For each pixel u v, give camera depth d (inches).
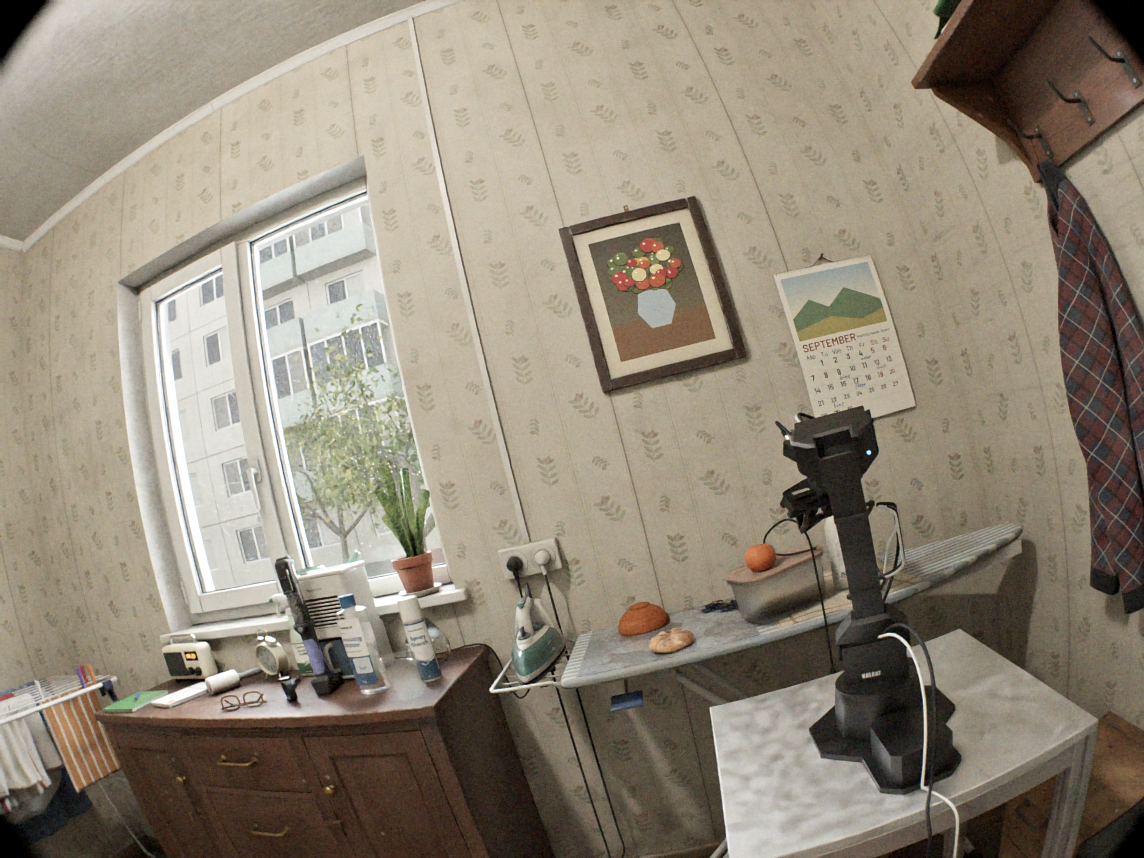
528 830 57.17
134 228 71.51
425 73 66.14
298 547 72.01
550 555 61.80
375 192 66.38
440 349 64.96
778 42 61.04
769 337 60.97
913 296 59.05
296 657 61.86
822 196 60.40
